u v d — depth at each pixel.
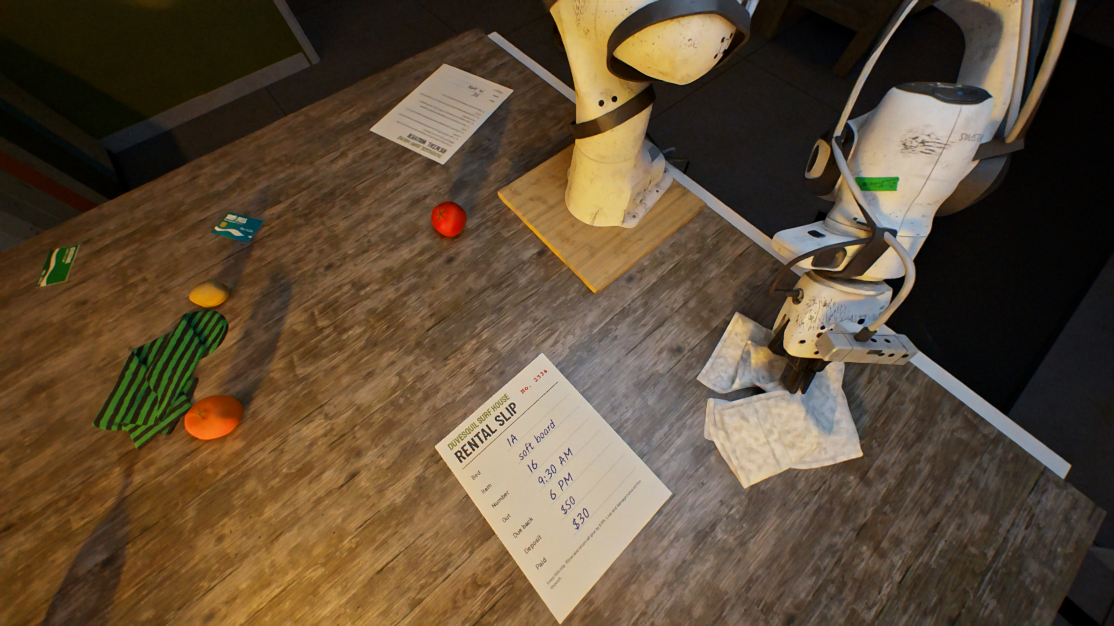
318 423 0.552
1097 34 2.294
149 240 0.703
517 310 0.626
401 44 2.383
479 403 0.560
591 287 0.629
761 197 1.791
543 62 2.275
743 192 1.806
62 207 1.365
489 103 0.852
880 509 0.491
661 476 0.513
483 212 0.717
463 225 0.677
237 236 0.701
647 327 0.608
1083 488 1.236
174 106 2.034
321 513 0.501
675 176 0.752
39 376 0.592
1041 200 1.747
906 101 0.323
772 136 1.967
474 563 0.474
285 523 0.497
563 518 0.492
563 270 0.658
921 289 1.558
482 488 0.510
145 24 1.766
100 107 1.858
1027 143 1.905
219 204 0.738
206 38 1.931
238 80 2.124
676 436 0.535
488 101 0.855
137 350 0.603
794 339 0.436
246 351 0.603
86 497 0.515
